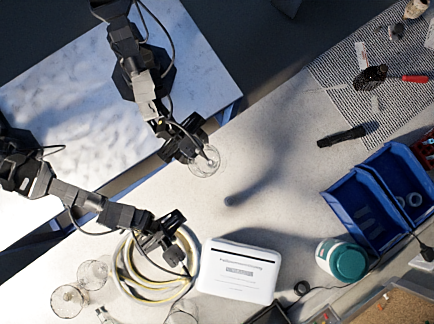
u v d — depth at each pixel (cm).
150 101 93.7
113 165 130.1
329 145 128.3
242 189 128.8
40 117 131.3
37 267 125.0
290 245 127.3
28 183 94.6
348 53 133.9
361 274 108.7
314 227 128.0
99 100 132.3
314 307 116.4
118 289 121.8
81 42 134.3
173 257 97.6
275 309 121.7
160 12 135.9
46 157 130.0
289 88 132.5
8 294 123.9
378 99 132.5
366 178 121.2
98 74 133.2
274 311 121.2
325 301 115.9
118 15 91.4
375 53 134.2
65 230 190.7
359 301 105.8
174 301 124.8
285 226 127.8
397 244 118.0
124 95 131.7
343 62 133.6
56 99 132.1
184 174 129.0
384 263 116.9
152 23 135.4
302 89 132.6
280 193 128.9
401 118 132.0
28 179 94.5
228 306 124.9
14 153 91.8
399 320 82.3
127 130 131.4
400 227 121.3
